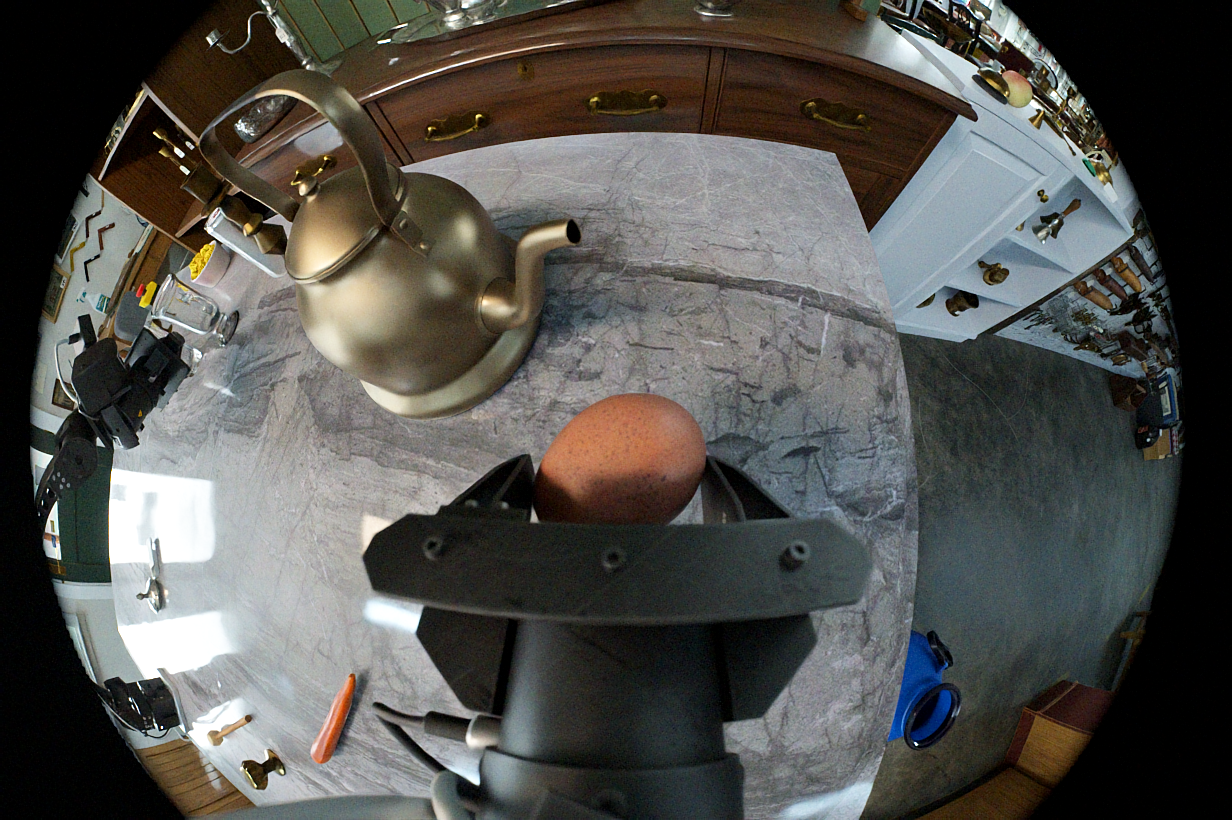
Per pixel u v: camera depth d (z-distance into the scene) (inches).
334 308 6.79
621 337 11.62
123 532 13.18
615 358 11.48
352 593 10.55
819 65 10.49
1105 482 29.27
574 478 4.48
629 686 2.17
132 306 25.25
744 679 2.60
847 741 7.81
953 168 15.11
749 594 2.14
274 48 11.97
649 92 14.06
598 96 14.48
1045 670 24.65
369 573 2.25
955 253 23.65
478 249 8.20
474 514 2.92
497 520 2.71
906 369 40.29
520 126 16.43
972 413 37.67
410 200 6.80
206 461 12.79
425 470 11.28
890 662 8.31
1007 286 27.34
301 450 12.05
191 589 11.25
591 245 12.59
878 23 10.83
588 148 14.02
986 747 23.89
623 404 4.76
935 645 20.06
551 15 11.51
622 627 2.55
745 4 10.92
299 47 11.05
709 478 4.98
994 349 39.11
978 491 35.22
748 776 7.98
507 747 2.05
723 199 12.63
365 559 2.35
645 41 10.72
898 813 24.27
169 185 14.97
